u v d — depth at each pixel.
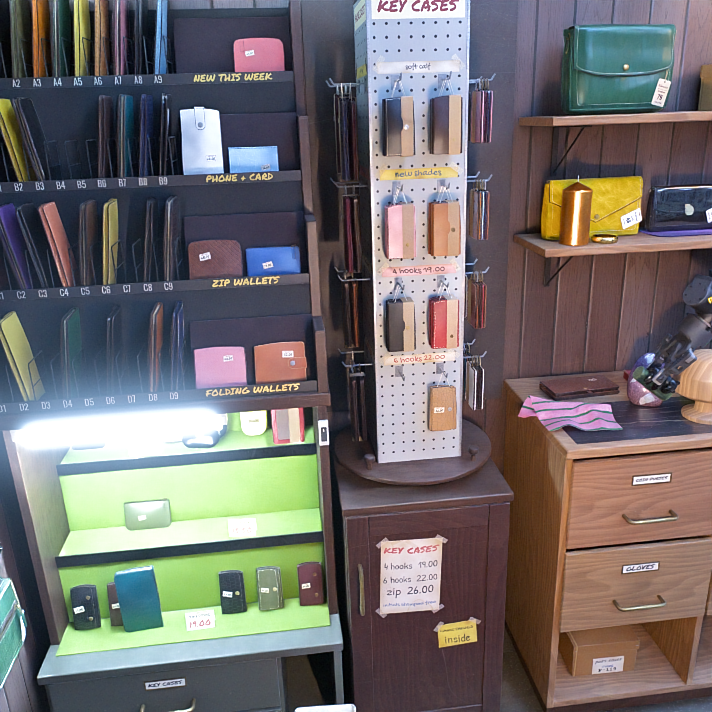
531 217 1.847
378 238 1.497
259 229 1.523
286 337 1.499
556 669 1.964
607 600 1.739
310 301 1.509
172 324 1.387
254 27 1.581
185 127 1.523
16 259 1.410
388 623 1.713
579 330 1.974
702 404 1.682
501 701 1.987
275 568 1.765
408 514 1.609
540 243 1.716
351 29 1.636
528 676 2.058
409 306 1.495
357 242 1.506
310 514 1.858
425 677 1.786
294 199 1.535
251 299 1.491
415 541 1.642
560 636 2.011
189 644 1.674
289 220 1.530
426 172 1.462
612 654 1.923
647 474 1.625
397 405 1.635
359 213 1.510
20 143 1.474
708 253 1.944
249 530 1.771
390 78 1.392
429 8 1.357
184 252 1.544
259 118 1.552
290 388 1.458
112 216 1.432
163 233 1.524
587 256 1.903
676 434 1.620
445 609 1.721
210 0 1.585
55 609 1.672
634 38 1.577
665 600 1.763
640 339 2.007
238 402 1.443
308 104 1.680
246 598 1.804
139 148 1.466
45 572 1.624
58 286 1.496
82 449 1.839
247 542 1.744
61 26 1.480
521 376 2.000
